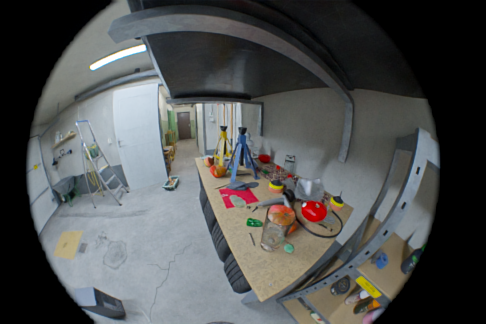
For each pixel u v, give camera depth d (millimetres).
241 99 831
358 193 343
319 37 80
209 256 897
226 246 528
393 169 156
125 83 1159
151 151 1854
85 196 1220
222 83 491
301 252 249
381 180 222
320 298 207
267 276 201
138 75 1114
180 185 2102
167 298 427
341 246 394
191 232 1154
